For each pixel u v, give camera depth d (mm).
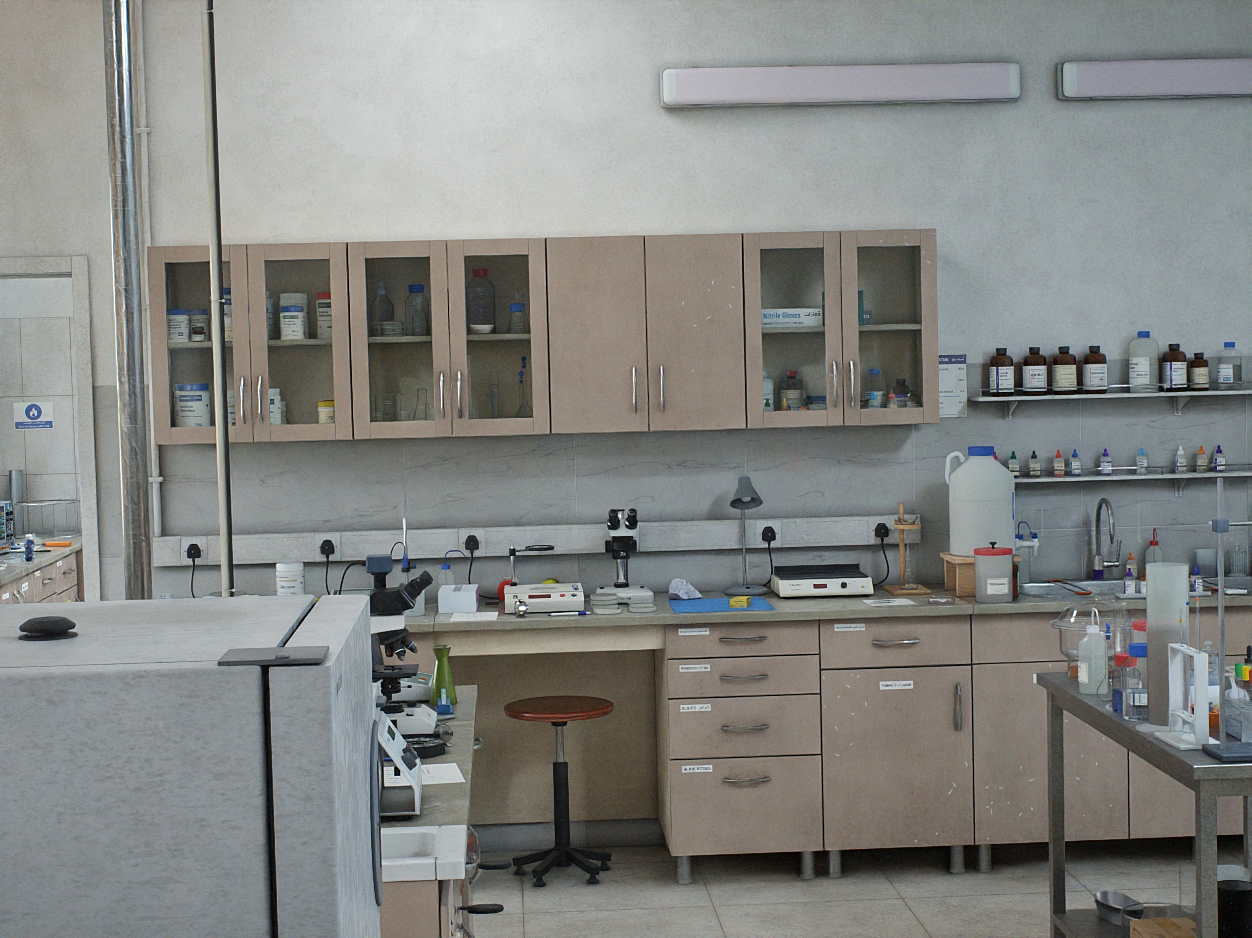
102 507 7278
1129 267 7433
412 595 4953
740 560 7412
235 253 6940
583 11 7278
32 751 1660
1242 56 7414
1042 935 6186
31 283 10664
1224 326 7463
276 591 7327
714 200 7338
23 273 7220
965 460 7437
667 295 7027
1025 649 6873
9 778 1660
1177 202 7429
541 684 7377
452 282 6985
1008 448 7444
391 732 4206
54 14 7179
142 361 3904
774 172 7345
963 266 7399
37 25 7178
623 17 7286
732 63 7316
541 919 6501
